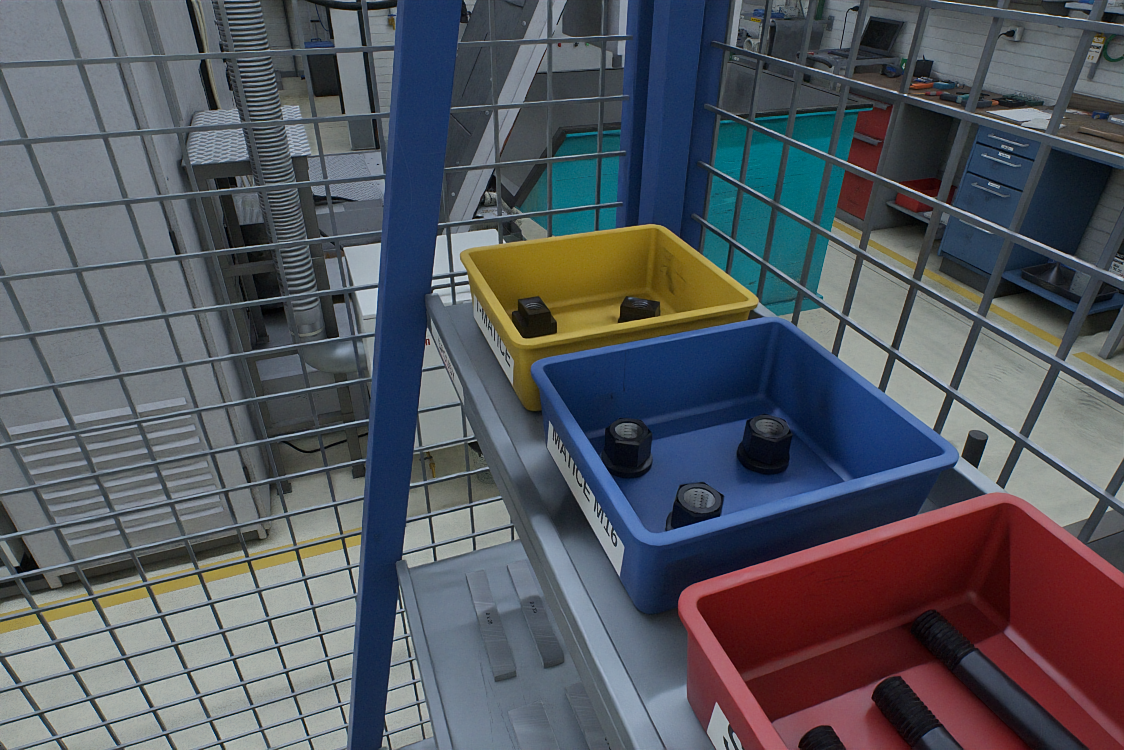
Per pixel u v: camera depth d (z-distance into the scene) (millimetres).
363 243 3644
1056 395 3097
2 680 1903
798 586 294
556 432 402
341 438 2792
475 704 620
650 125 603
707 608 278
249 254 2767
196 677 1917
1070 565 298
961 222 3924
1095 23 314
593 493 358
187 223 1853
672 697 302
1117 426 2912
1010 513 321
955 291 3950
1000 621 332
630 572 330
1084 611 295
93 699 792
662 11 551
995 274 388
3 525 2011
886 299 3859
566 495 407
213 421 2012
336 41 5655
